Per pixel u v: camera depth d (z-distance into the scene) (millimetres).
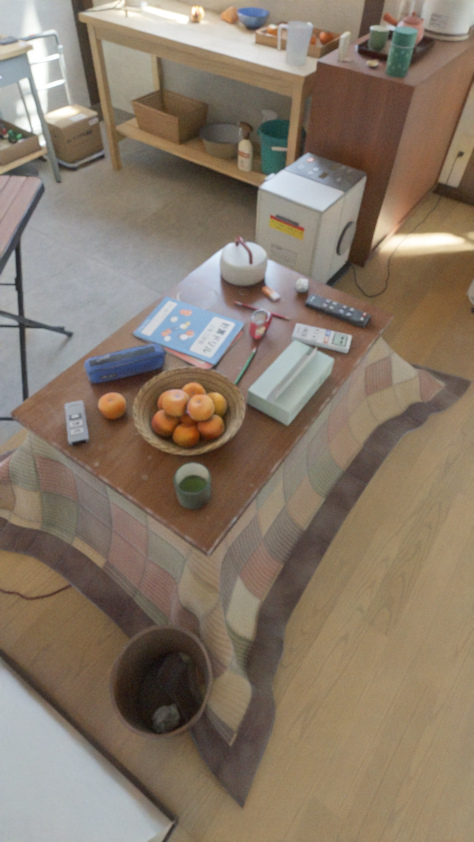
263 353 1296
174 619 1149
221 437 1081
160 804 967
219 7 2662
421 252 2287
